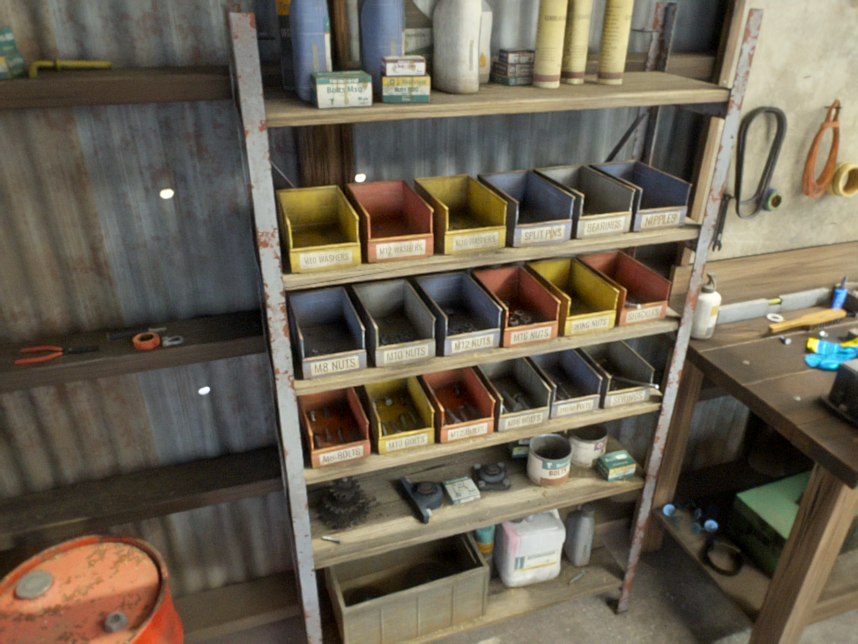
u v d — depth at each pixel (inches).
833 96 69.48
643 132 64.68
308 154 57.05
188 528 77.71
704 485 99.63
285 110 43.03
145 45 53.39
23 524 64.17
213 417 71.35
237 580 83.23
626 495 97.56
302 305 58.97
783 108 68.12
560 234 54.08
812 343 72.77
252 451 74.19
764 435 99.88
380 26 45.86
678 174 76.41
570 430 75.81
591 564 81.88
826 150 72.63
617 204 57.19
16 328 60.05
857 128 72.60
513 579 77.50
